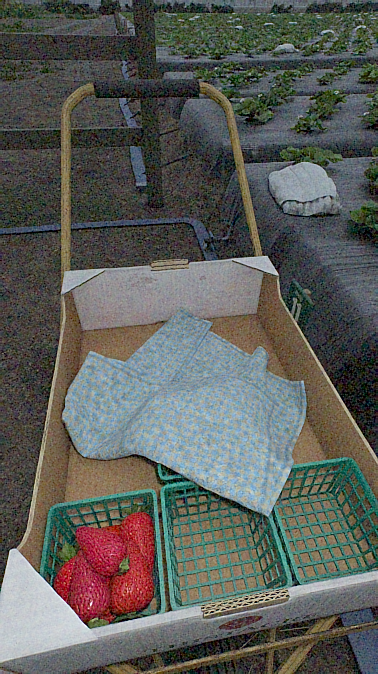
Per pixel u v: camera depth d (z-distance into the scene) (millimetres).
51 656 235
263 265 570
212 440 388
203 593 346
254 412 431
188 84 646
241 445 383
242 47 6251
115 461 445
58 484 392
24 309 1329
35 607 240
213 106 2692
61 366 457
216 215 1829
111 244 1706
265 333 629
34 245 1692
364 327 845
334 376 897
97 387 480
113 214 1966
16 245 1687
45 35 1541
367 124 2291
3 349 1169
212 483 346
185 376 545
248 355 581
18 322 1274
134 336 620
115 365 496
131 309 615
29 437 930
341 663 618
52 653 231
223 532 383
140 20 1503
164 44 6830
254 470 360
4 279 1475
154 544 342
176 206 2055
